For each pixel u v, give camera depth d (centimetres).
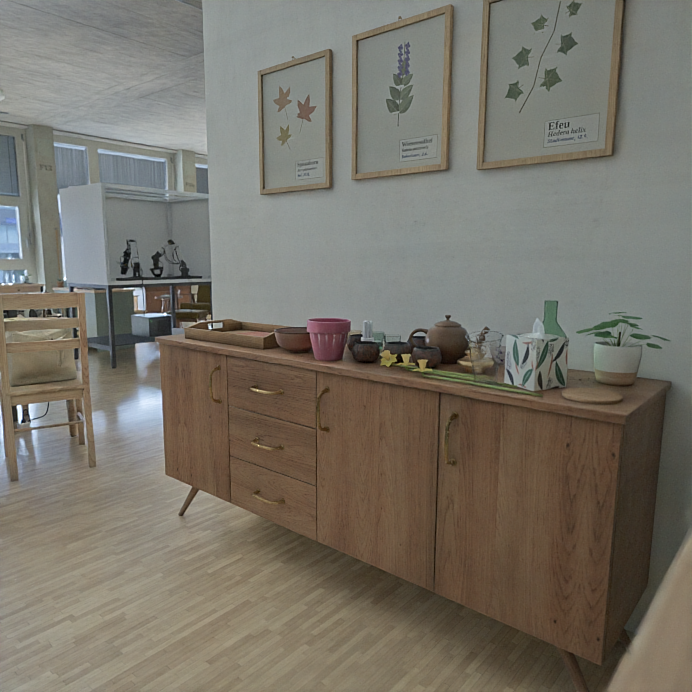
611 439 122.4
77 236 593.8
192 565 209.6
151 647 165.4
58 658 160.8
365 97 203.9
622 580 136.5
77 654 162.4
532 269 173.2
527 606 140.1
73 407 358.2
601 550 126.6
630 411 121.5
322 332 176.6
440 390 147.5
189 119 797.4
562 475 130.4
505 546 142.0
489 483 142.8
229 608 183.9
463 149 183.1
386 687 150.2
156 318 650.2
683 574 38.6
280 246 243.1
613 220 156.8
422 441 154.6
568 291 167.0
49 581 199.0
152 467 307.7
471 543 148.4
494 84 172.7
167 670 156.2
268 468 198.4
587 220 161.2
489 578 146.1
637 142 150.7
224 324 244.7
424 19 184.6
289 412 187.9
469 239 185.5
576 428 127.0
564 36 158.2
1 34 495.7
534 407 131.5
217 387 212.1
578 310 165.8
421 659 160.7
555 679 153.2
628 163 152.7
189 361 221.9
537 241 171.1
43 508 257.0
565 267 166.7
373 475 167.4
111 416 406.7
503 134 172.7
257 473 202.7
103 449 336.5
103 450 334.7
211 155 265.7
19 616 179.5
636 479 136.4
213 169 266.0
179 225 702.1
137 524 241.8
